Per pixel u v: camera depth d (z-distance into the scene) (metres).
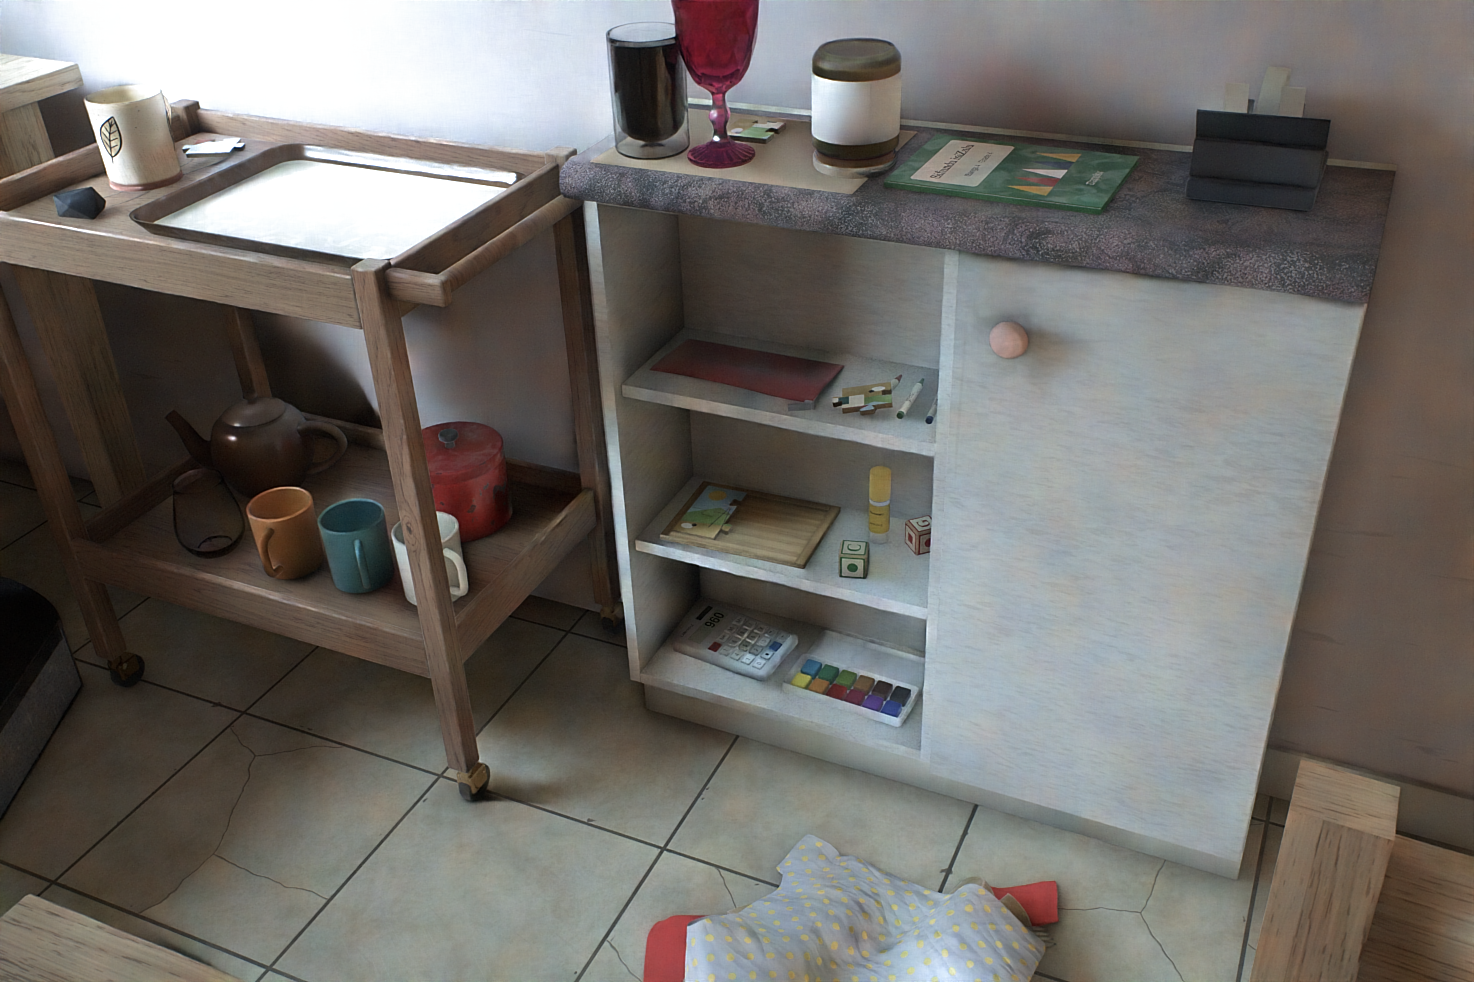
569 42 1.645
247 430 1.912
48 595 2.210
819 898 1.550
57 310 2.023
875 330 1.641
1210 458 1.322
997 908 1.515
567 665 2.012
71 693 1.980
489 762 1.846
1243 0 1.319
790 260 1.642
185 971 0.649
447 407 2.035
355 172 1.740
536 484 1.977
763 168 1.408
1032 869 1.657
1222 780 1.505
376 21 1.747
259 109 1.901
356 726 1.917
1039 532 1.445
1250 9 1.320
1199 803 1.534
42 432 1.772
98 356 2.101
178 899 1.669
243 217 1.618
